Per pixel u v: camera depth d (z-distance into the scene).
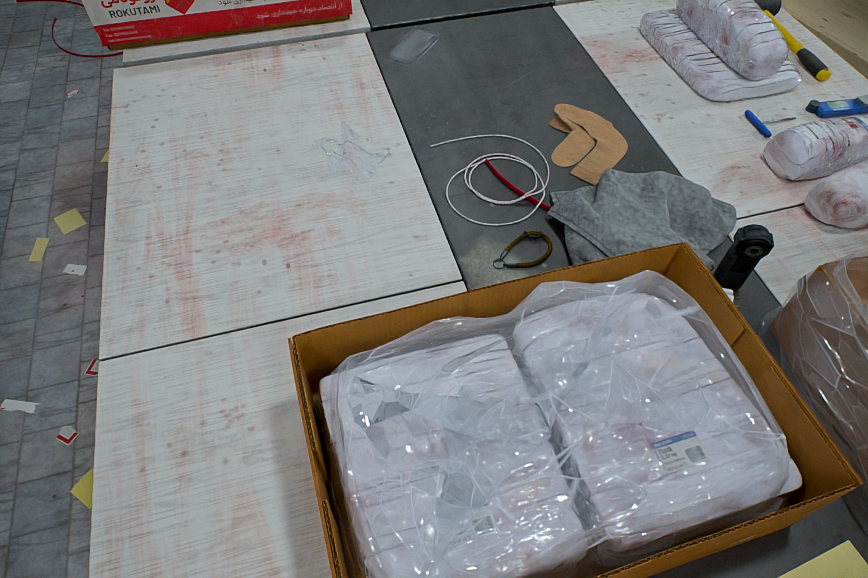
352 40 1.478
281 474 0.834
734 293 1.030
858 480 0.671
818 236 1.111
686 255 0.874
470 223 1.119
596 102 1.342
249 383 0.916
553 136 1.271
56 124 2.591
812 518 0.807
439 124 1.289
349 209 1.136
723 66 1.355
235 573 0.757
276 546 0.777
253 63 1.415
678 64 1.395
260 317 0.988
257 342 0.960
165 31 1.426
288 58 1.429
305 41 1.473
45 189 2.355
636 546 0.683
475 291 0.821
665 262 0.908
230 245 1.080
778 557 0.777
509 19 1.545
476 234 1.103
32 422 1.777
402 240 1.092
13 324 1.981
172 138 1.252
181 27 1.428
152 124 1.278
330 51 1.448
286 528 0.791
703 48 1.399
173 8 1.390
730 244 1.097
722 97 1.334
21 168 2.425
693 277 0.871
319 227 1.108
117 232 1.095
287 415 0.886
